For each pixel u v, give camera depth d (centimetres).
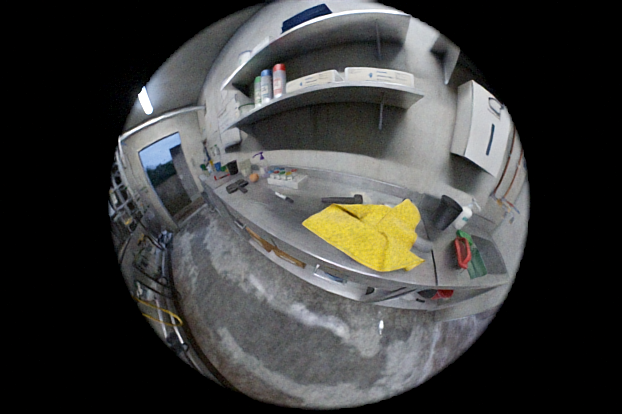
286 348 32.1
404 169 40.5
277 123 55.1
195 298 40.4
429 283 14.3
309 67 26.9
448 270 15.3
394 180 46.1
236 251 109.5
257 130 64.2
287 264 84.7
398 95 16.8
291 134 56.5
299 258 39.4
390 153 40.2
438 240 25.9
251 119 49.6
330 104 38.2
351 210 35.5
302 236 32.0
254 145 74.5
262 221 36.9
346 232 28.4
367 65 18.8
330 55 19.8
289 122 52.0
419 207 43.8
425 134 26.5
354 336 41.3
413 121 26.4
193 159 134.2
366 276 22.0
